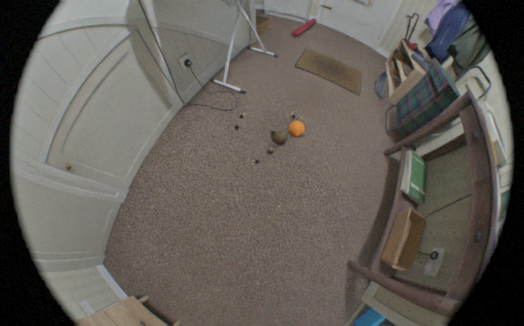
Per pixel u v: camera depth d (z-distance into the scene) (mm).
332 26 1449
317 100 985
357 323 400
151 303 480
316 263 639
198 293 564
